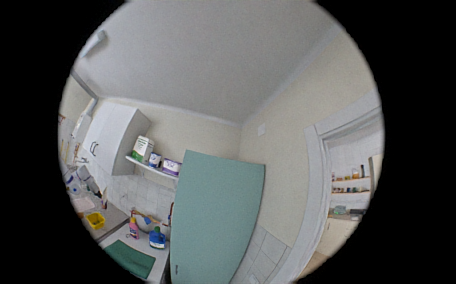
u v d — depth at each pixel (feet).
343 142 2.019
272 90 1.700
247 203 1.174
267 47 0.849
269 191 1.236
